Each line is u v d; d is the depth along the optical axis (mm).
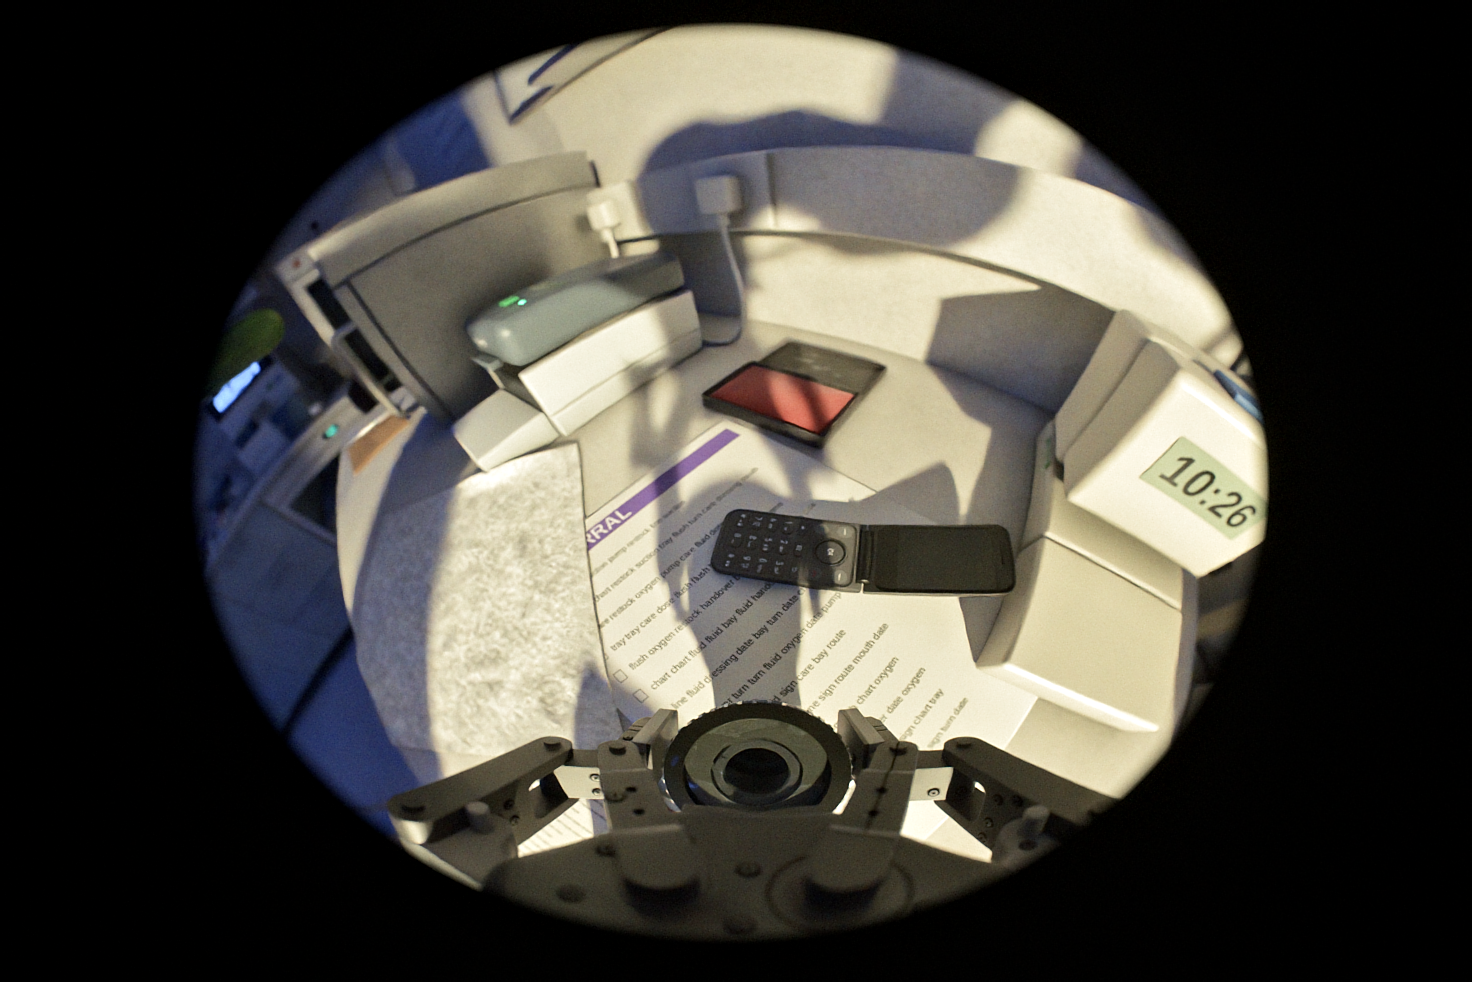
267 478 476
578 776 58
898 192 148
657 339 294
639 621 168
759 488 217
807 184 177
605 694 139
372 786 430
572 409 265
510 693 138
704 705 136
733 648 154
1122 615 95
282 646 537
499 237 239
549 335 210
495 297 285
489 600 179
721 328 385
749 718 88
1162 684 58
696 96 146
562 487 236
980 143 95
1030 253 128
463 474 268
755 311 386
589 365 254
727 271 353
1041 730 91
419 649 154
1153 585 96
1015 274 173
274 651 490
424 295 219
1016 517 177
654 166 250
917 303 257
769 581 173
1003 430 228
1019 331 210
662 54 94
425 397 285
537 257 291
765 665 146
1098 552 122
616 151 241
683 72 117
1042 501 158
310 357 678
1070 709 89
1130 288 91
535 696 138
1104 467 104
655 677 147
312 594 711
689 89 138
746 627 161
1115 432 95
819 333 353
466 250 222
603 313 234
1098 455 107
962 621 144
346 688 748
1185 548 78
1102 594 106
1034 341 206
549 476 245
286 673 525
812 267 290
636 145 226
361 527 242
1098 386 122
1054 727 89
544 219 261
